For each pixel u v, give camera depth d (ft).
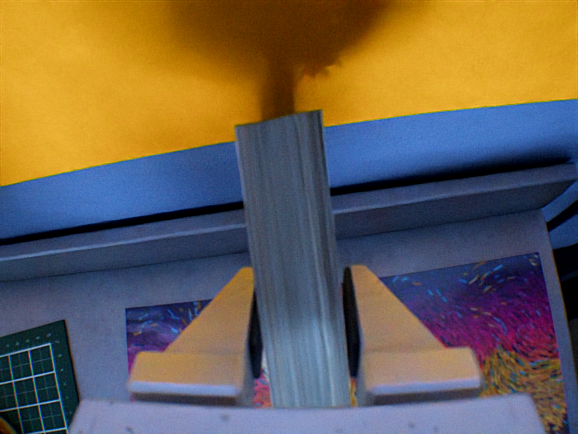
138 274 1.214
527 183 0.926
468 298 1.076
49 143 0.654
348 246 1.167
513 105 0.700
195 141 0.717
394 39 0.523
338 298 0.391
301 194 0.375
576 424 0.946
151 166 0.783
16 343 1.185
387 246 1.154
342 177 0.933
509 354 1.019
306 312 0.386
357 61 0.561
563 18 0.485
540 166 0.937
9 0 0.373
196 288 1.182
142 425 0.262
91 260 1.110
